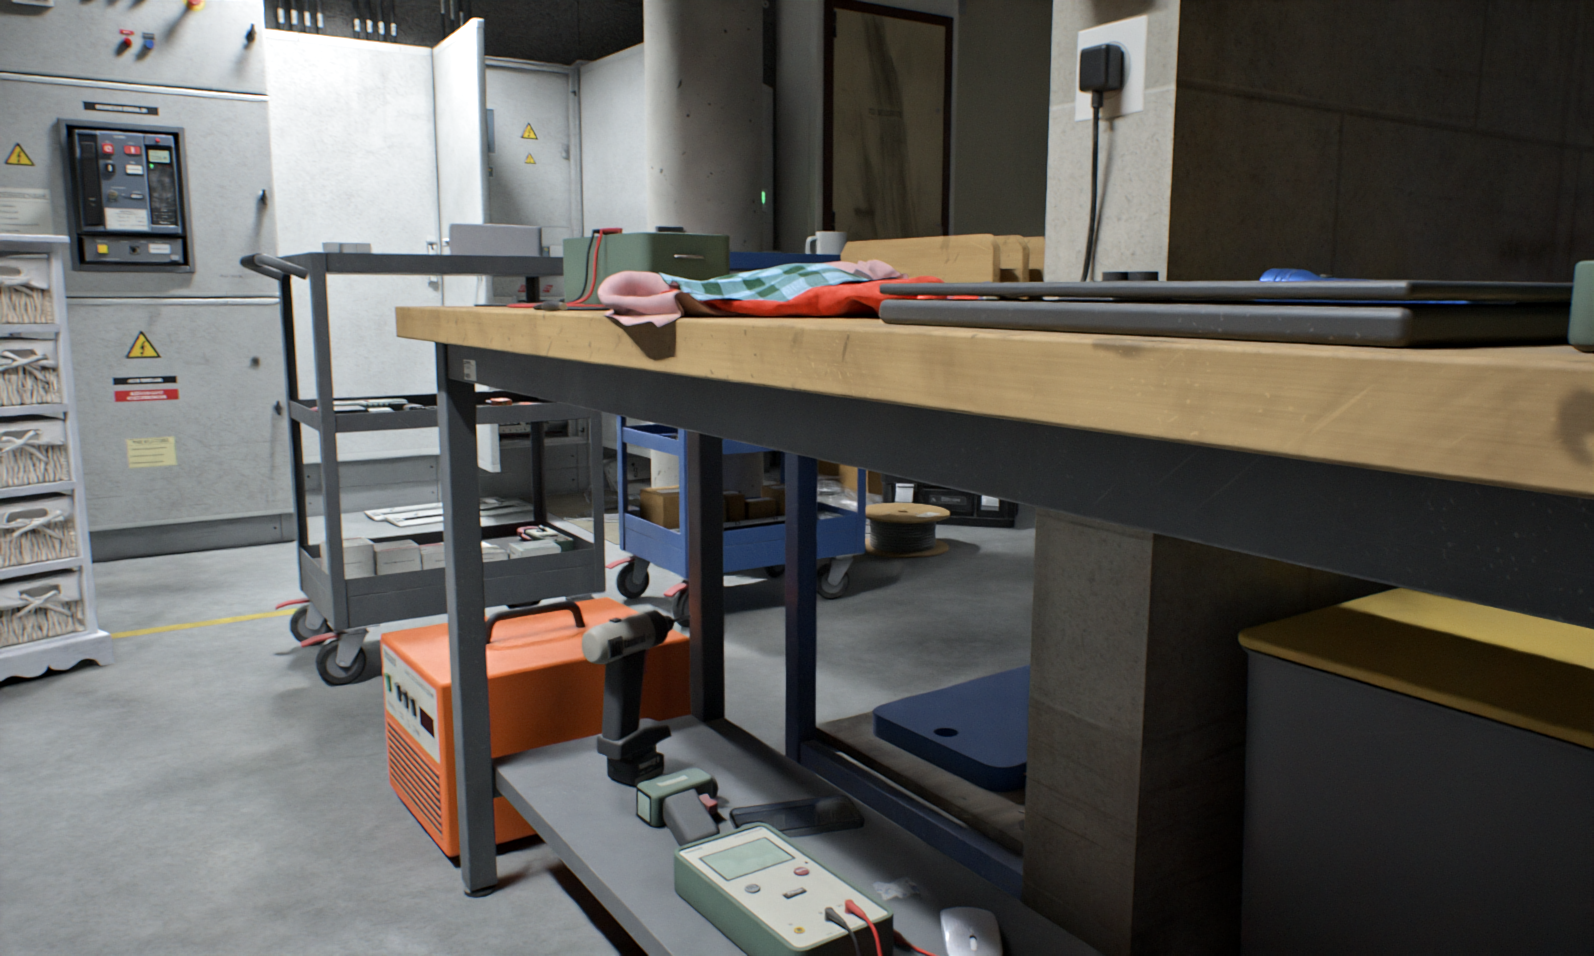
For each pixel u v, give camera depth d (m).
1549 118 1.342
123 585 3.202
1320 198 1.117
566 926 1.493
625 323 0.847
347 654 2.387
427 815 1.693
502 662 1.683
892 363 0.604
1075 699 1.144
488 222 3.824
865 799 1.588
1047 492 0.580
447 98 4.056
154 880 1.600
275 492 3.704
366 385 4.204
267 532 3.740
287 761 2.010
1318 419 0.403
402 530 3.964
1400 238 1.203
